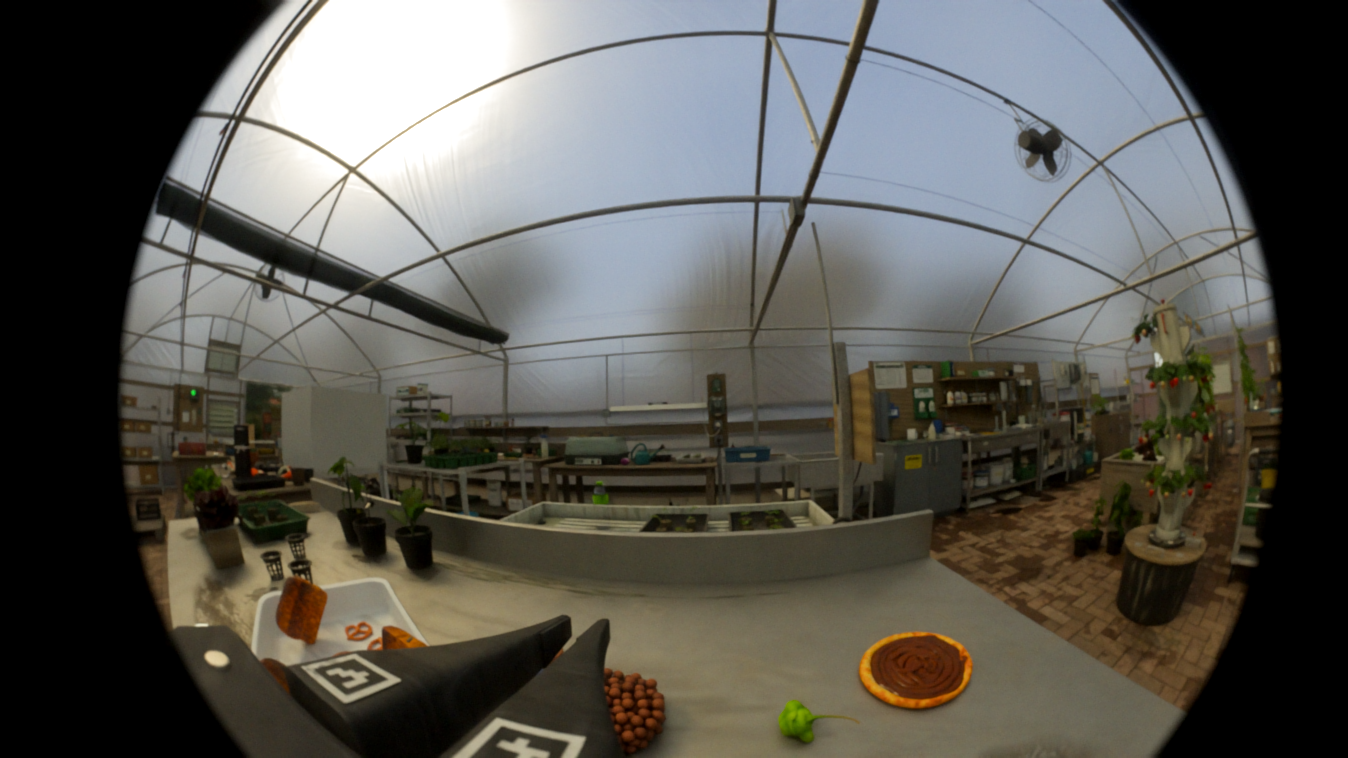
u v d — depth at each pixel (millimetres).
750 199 1145
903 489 2776
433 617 324
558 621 106
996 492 2874
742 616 426
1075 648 127
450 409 3584
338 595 232
